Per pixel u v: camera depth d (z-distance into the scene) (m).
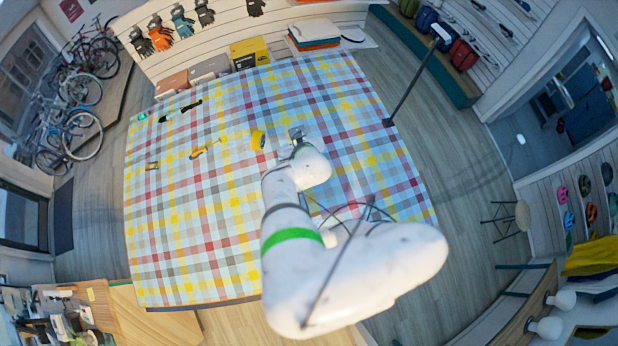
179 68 1.334
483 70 1.645
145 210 0.897
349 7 1.316
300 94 1.125
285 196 0.476
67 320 0.375
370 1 1.006
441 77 2.092
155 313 0.870
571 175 0.802
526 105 2.229
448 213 1.633
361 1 0.998
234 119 1.072
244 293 0.783
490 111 1.788
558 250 0.950
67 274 1.263
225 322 1.334
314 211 0.909
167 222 0.881
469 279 1.404
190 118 1.083
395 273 0.231
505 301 1.154
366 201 0.923
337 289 0.218
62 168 1.798
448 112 2.024
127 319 0.628
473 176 1.755
